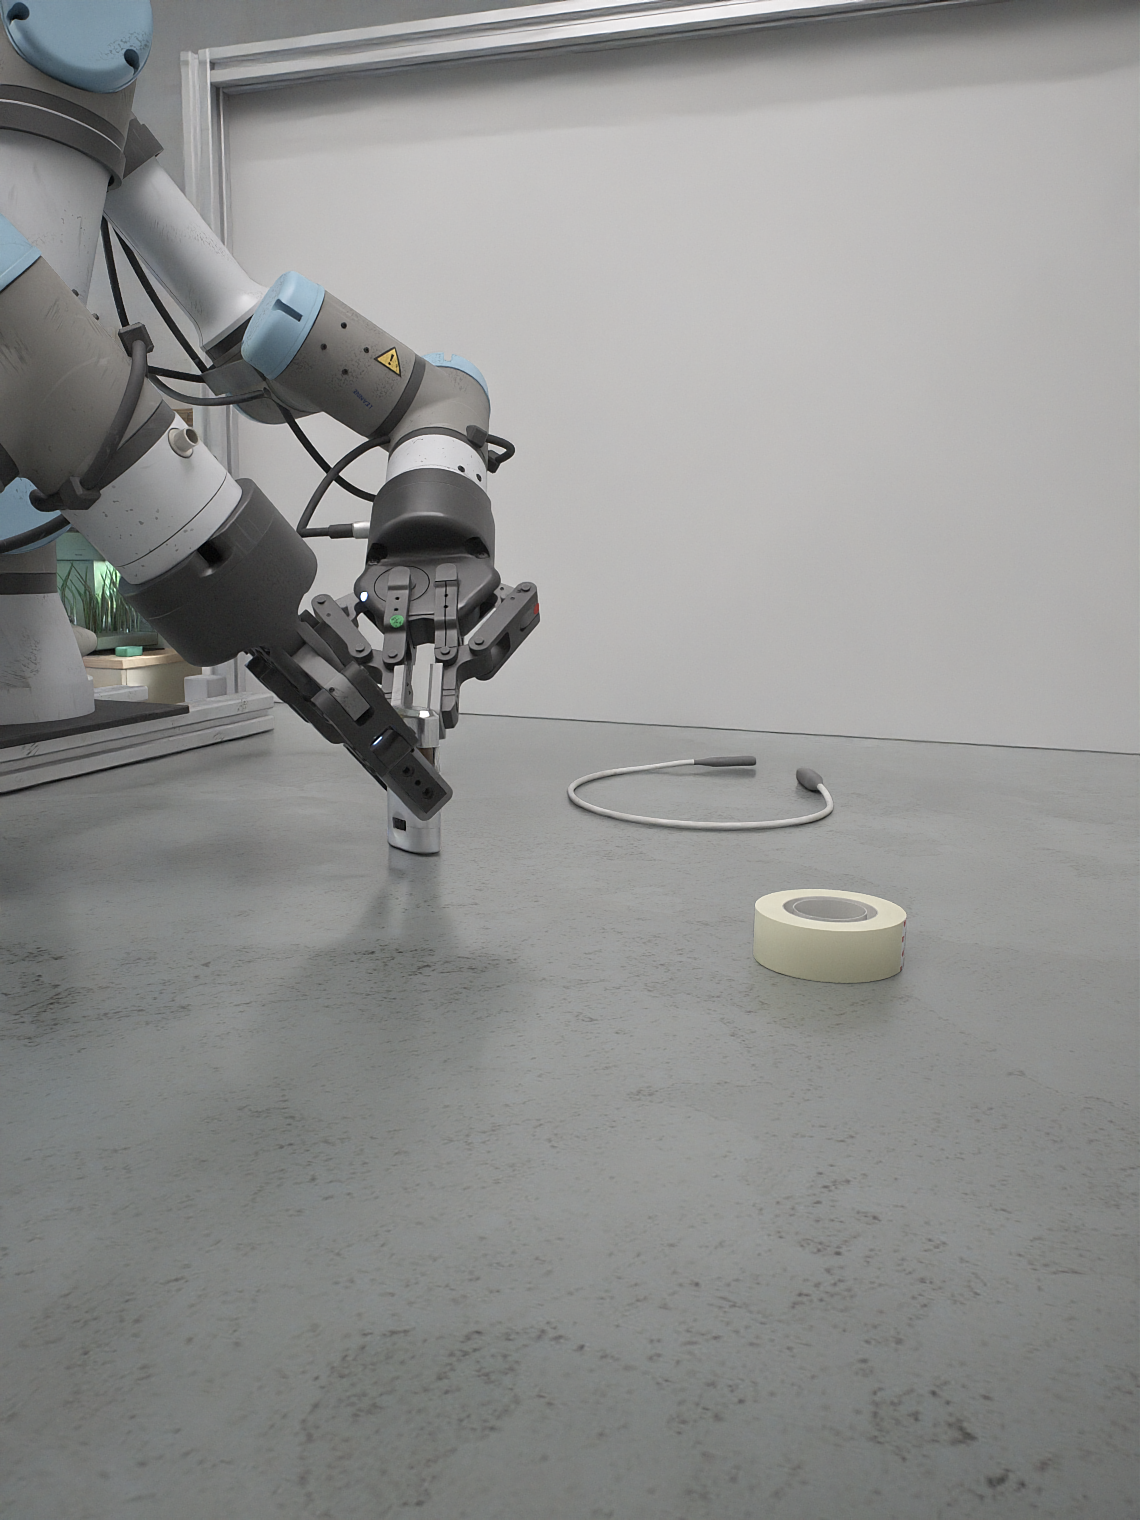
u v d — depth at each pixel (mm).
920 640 1004
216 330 823
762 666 1048
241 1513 195
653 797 768
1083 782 840
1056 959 469
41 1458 206
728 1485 202
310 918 507
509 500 1099
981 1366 233
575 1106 339
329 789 778
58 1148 312
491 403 1091
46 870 576
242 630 527
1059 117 915
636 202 1024
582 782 805
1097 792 805
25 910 513
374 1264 263
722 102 990
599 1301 251
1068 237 925
